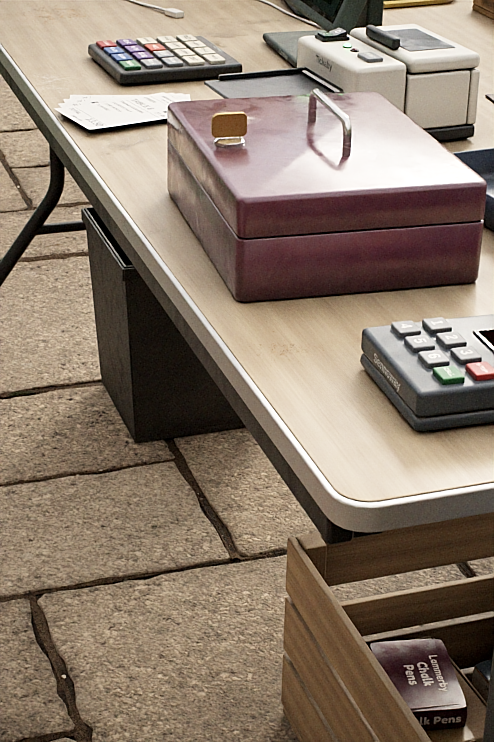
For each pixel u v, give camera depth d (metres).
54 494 2.271
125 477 2.321
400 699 1.447
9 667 1.889
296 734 1.776
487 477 0.859
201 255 1.156
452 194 1.077
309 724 1.713
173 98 1.521
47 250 3.164
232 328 1.036
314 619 1.648
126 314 2.299
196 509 2.242
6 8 1.904
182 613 2.002
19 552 2.126
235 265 1.065
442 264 1.100
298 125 1.196
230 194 1.059
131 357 2.334
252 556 2.137
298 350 1.006
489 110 1.533
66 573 2.082
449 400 0.895
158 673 1.885
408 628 1.982
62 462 2.358
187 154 1.186
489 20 1.901
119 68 1.589
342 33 1.447
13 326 2.816
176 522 2.208
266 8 1.933
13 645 1.930
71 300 2.931
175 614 1.999
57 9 1.904
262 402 0.942
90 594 2.036
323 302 1.080
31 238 2.543
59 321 2.841
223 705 1.831
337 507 0.839
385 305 1.077
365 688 1.520
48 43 1.744
